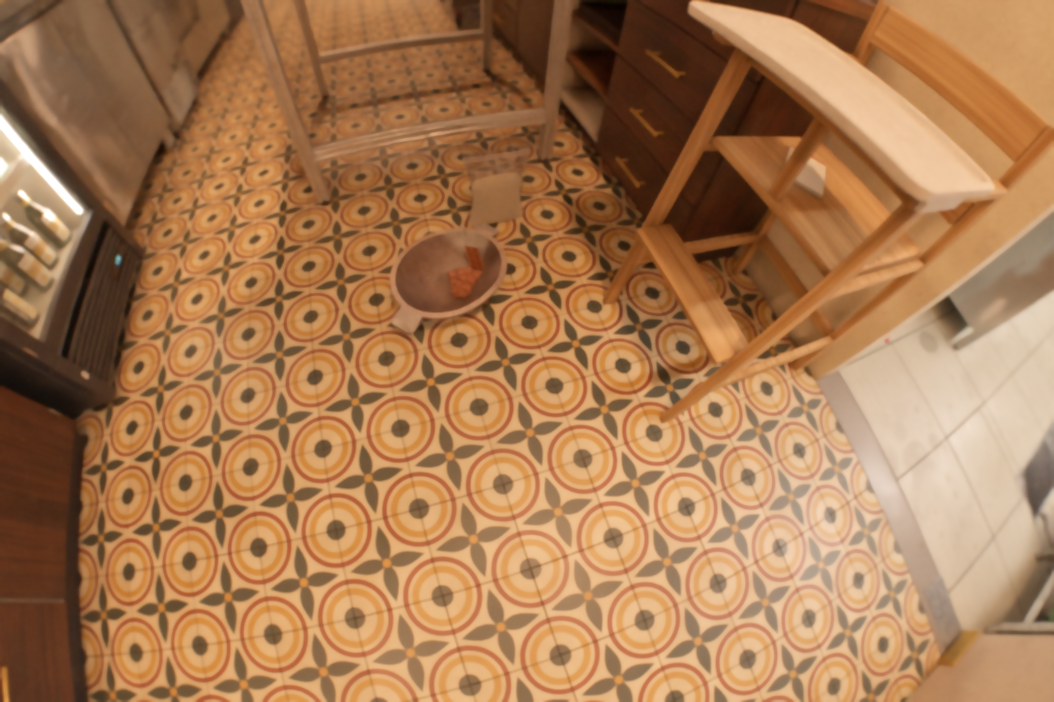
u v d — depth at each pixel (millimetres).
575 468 916
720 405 1016
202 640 649
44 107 653
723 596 786
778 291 1142
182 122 1464
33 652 418
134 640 615
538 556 817
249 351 996
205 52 1697
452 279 1107
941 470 948
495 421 959
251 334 1022
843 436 991
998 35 368
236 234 1199
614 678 698
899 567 808
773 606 772
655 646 732
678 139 942
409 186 1339
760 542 847
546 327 1094
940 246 546
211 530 769
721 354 719
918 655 687
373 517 829
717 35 493
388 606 743
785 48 438
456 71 1806
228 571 732
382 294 1111
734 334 743
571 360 1051
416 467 892
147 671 588
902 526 863
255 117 1567
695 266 820
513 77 1798
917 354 1162
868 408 1040
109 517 737
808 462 949
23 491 537
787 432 989
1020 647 505
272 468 857
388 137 1139
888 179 387
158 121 1261
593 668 708
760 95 687
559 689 684
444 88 1707
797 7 512
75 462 760
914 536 848
